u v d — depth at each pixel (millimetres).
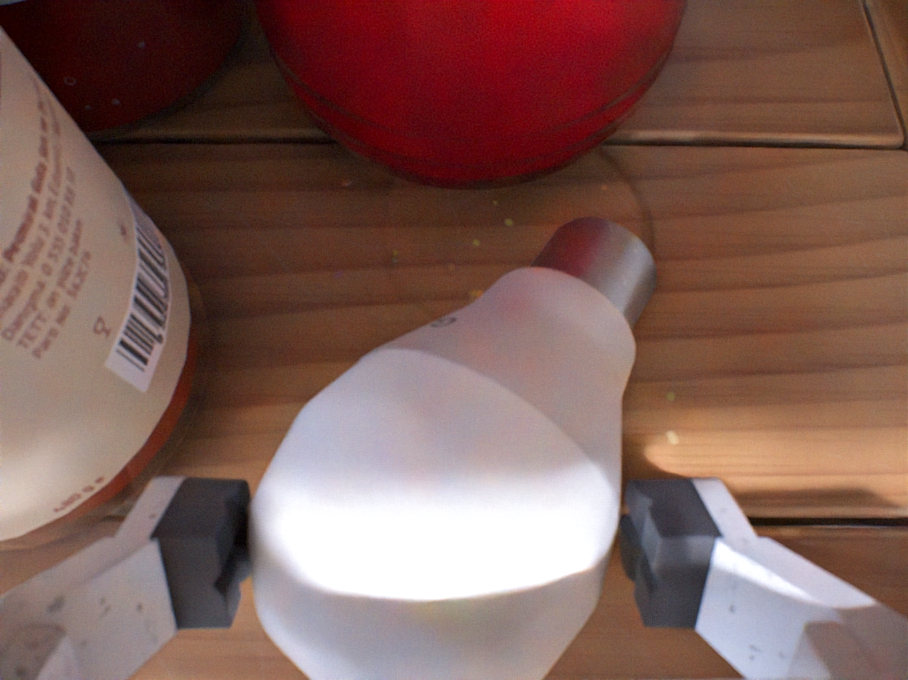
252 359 160
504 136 149
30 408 101
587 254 136
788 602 86
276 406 155
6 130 84
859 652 75
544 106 143
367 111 148
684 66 193
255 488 148
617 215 174
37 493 117
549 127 149
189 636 137
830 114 186
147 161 182
